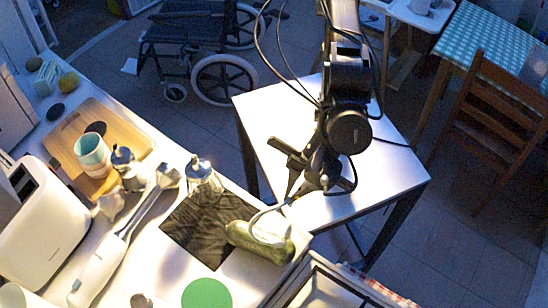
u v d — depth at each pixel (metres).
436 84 1.458
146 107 2.197
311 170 0.478
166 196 0.756
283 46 2.511
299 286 0.641
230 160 1.916
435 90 1.485
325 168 0.487
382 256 1.550
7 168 0.691
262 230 0.651
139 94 2.279
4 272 0.498
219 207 0.734
